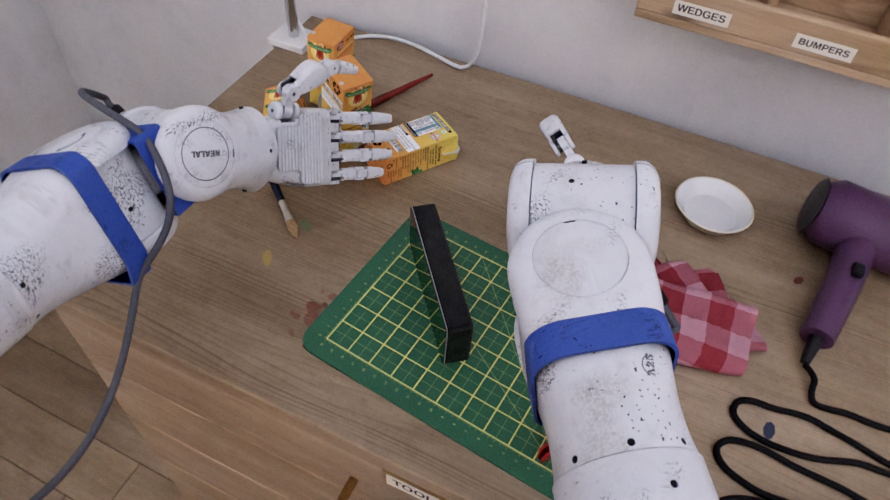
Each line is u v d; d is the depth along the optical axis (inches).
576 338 13.50
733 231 29.40
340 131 27.42
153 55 51.97
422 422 23.62
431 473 22.41
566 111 35.94
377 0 39.28
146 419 35.45
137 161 20.05
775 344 26.60
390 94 35.36
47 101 57.59
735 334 26.04
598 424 12.79
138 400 33.39
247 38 46.17
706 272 28.86
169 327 25.64
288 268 27.87
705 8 26.98
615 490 11.94
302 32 38.86
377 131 28.86
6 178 18.22
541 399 14.09
